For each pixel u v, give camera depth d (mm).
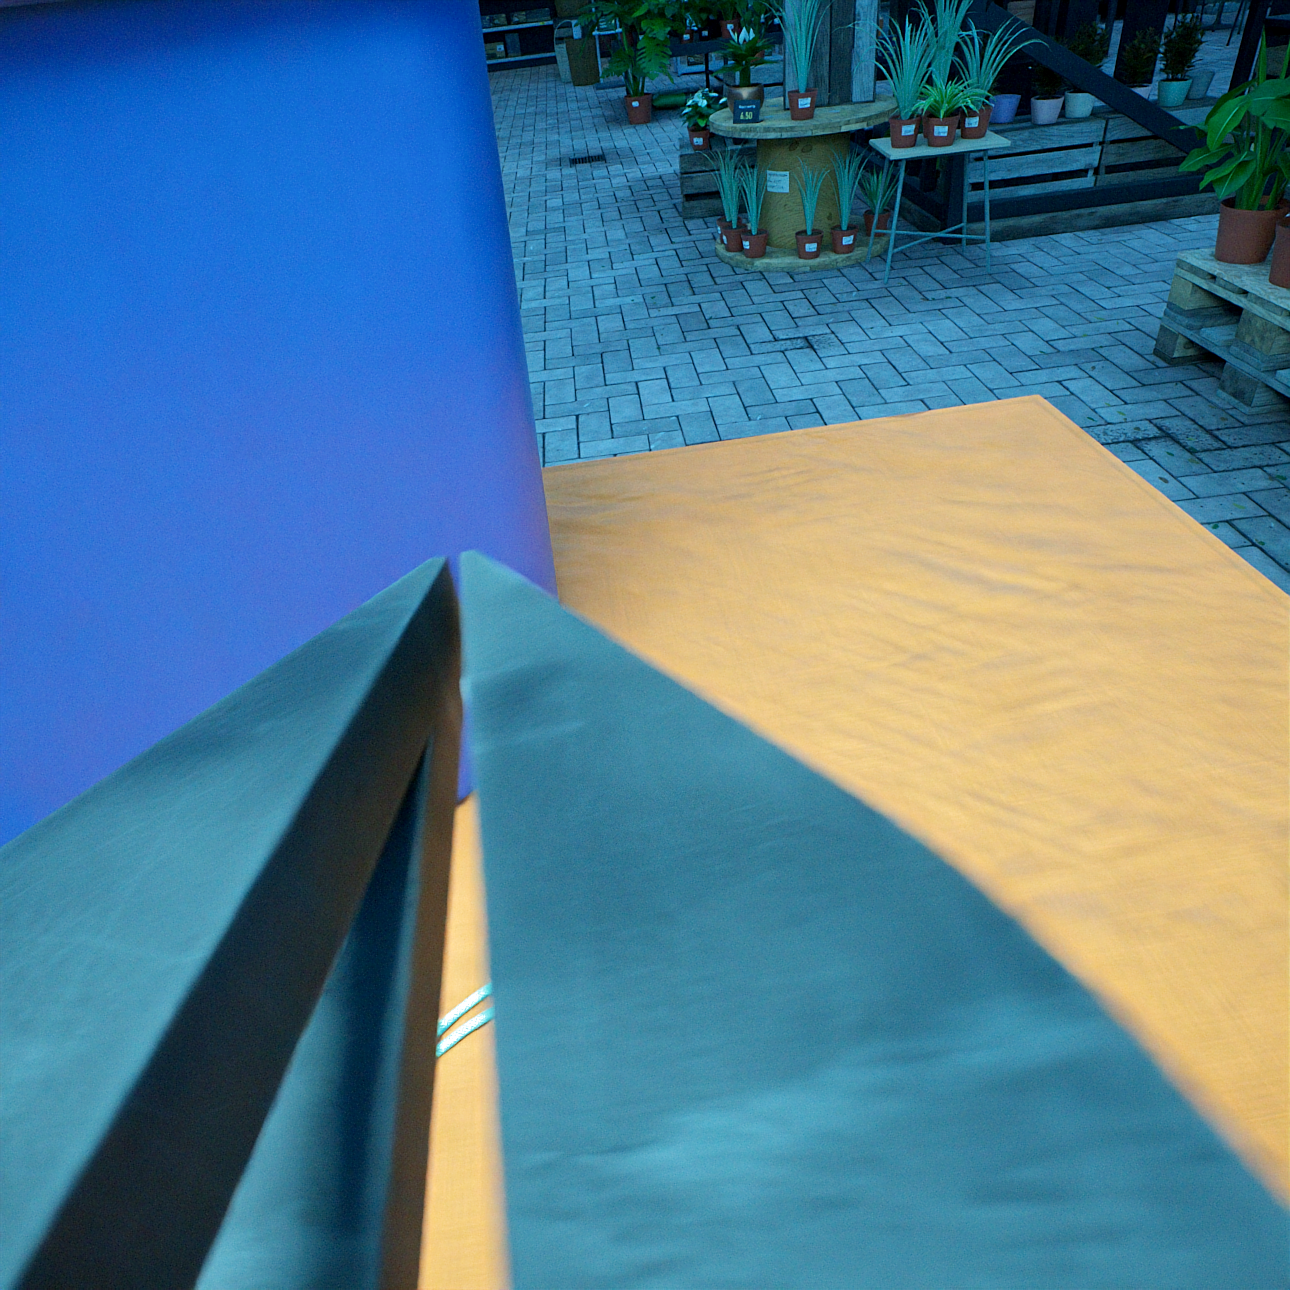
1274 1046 347
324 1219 52
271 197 289
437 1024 66
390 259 327
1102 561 610
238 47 265
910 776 475
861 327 3182
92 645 306
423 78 309
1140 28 4044
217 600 334
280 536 342
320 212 302
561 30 10424
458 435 383
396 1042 57
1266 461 2181
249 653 353
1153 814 440
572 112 8318
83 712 313
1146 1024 359
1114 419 2433
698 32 7649
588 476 786
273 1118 55
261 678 60
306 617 366
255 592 344
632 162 6072
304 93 283
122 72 247
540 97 9480
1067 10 5056
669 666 568
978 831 442
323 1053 57
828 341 3102
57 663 300
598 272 4058
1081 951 387
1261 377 2298
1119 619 560
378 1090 56
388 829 58
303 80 282
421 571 78
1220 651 527
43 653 295
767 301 3505
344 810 51
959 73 3477
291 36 274
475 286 360
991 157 4028
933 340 3015
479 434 391
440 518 395
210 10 256
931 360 2881
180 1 250
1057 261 3536
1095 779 461
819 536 671
